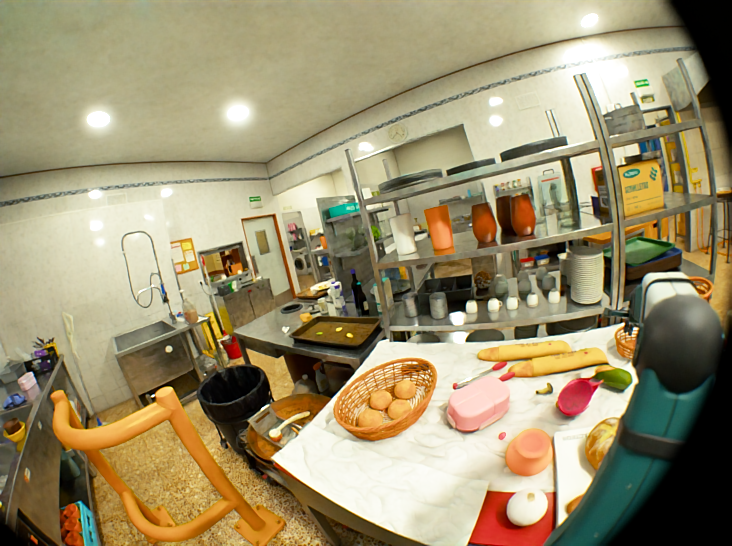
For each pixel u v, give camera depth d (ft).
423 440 1.586
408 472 1.276
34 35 1.574
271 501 2.838
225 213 13.748
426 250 3.672
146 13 3.000
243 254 14.453
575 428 0.815
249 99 8.285
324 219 6.467
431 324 3.345
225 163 14.213
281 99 8.951
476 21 4.922
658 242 1.287
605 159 1.422
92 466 2.805
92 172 7.926
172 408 2.070
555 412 1.102
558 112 5.922
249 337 5.304
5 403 1.454
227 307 11.055
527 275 3.297
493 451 1.136
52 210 6.302
